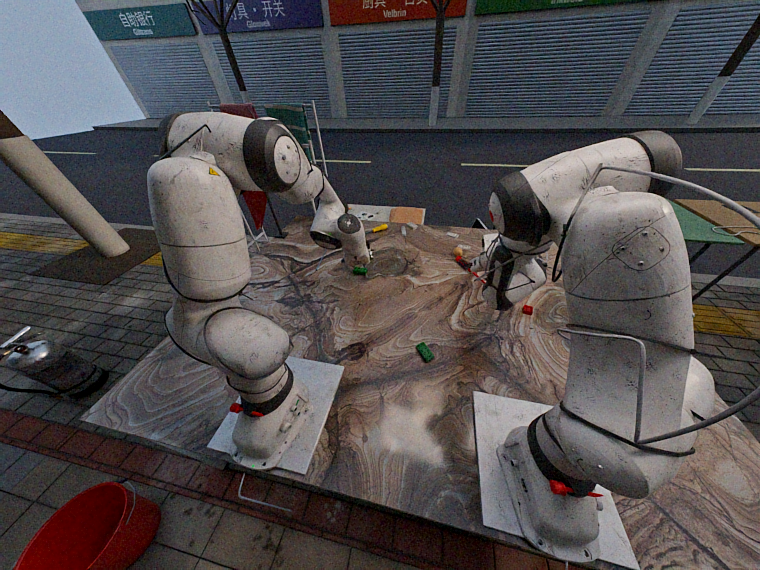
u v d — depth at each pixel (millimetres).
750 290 1995
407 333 849
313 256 1231
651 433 258
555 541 449
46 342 1307
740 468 546
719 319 1781
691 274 2159
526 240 350
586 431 284
